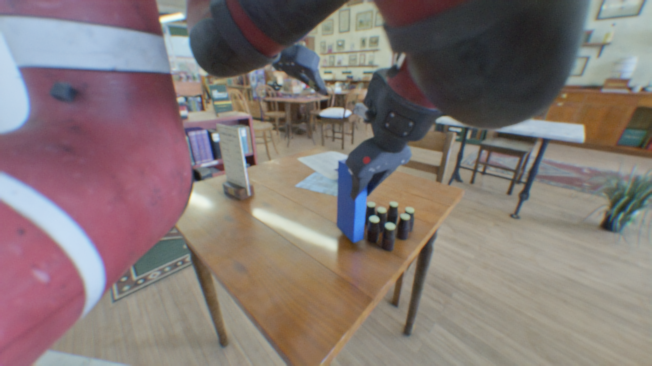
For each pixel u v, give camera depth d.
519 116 0.146
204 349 0.994
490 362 0.957
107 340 1.025
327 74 7.797
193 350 0.990
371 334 1.056
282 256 0.476
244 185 0.689
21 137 0.153
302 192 0.734
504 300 1.221
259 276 0.428
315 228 0.563
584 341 1.035
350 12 6.535
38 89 0.179
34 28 0.163
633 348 1.010
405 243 0.515
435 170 1.235
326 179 0.823
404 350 0.996
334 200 0.689
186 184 0.252
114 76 0.190
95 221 0.151
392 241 0.483
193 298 1.219
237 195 0.686
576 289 1.287
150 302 1.196
